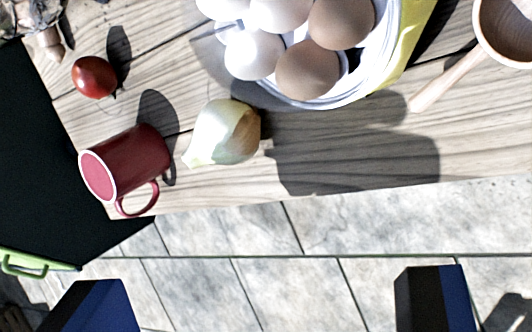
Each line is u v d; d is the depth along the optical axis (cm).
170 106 80.4
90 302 8.7
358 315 212.3
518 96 48.0
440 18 49.6
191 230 263.6
